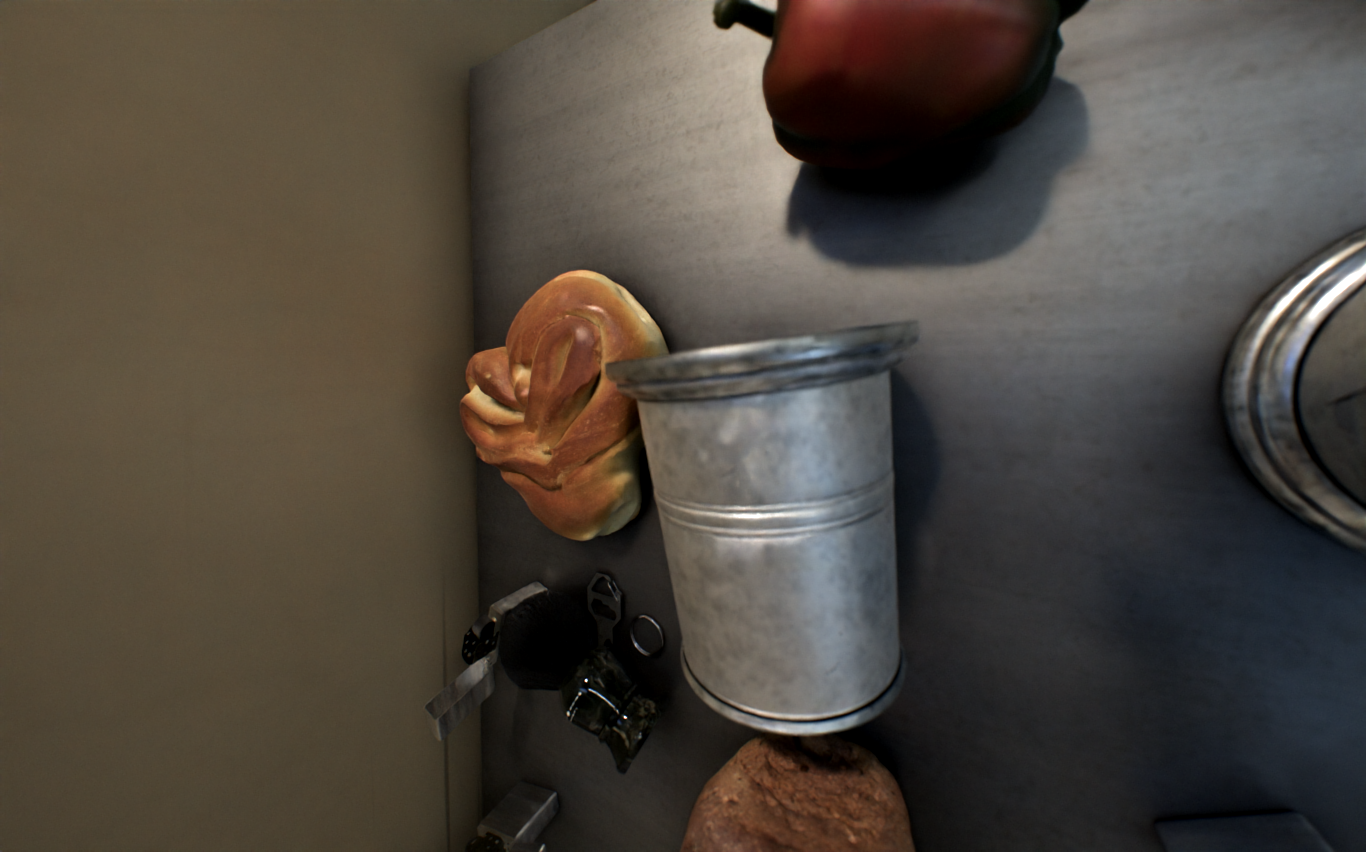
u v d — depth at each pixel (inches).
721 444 4.83
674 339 9.36
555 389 8.51
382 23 10.67
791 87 5.46
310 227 9.59
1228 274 5.38
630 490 9.23
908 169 7.03
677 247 9.22
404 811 11.92
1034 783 6.60
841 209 7.57
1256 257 5.26
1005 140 6.40
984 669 6.85
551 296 8.74
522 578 12.18
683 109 8.99
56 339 6.83
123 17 7.27
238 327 8.64
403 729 11.80
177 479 8.01
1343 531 4.86
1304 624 5.21
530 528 11.92
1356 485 4.50
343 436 10.30
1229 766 5.58
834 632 5.01
